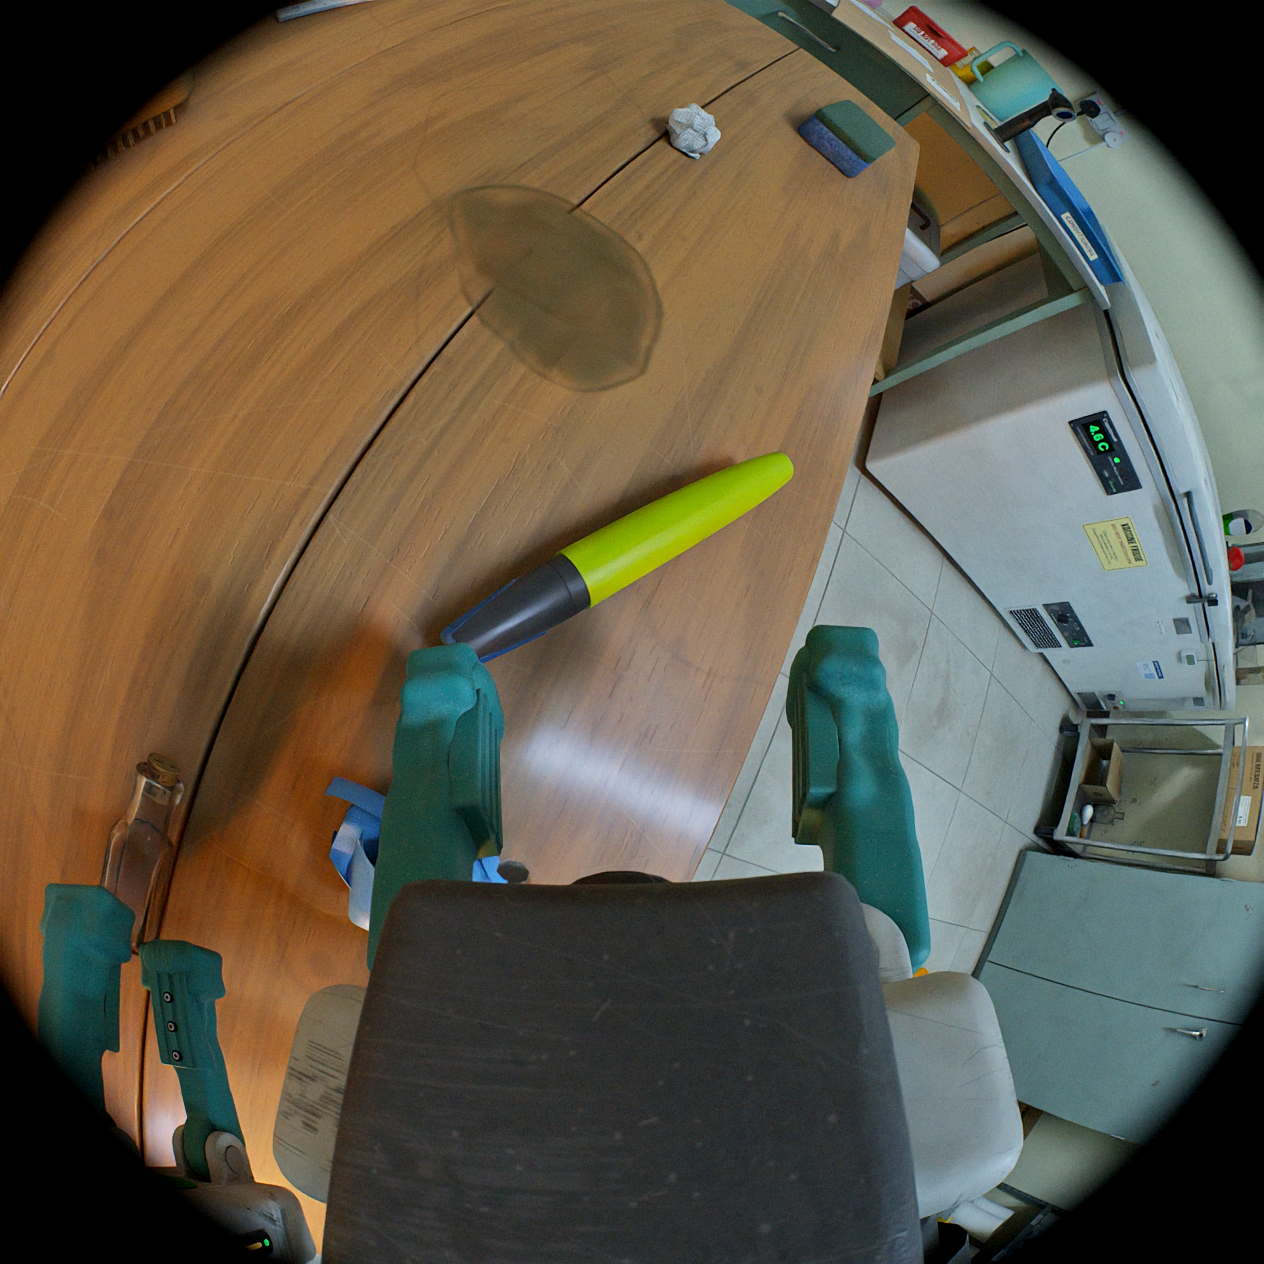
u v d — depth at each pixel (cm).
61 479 10.5
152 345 11.9
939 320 125.3
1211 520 71.6
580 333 18.7
